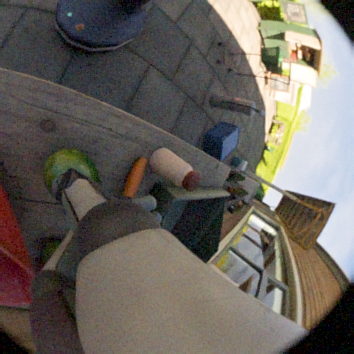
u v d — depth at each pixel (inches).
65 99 5.97
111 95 37.59
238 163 119.79
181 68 47.33
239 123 102.69
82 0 11.97
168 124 56.38
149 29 32.37
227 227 55.38
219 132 73.73
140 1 15.28
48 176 4.93
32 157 5.92
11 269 3.46
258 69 93.29
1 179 4.74
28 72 19.59
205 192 17.45
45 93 5.10
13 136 4.71
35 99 4.87
